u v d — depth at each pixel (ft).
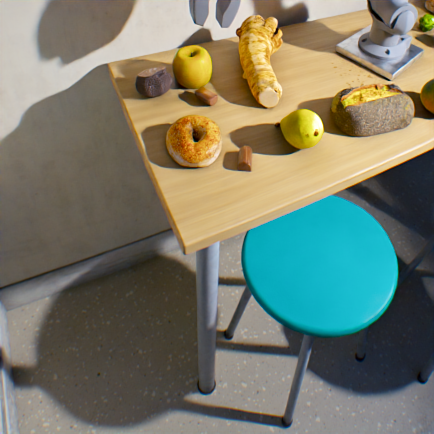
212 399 3.204
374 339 3.713
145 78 2.576
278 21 3.563
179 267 4.153
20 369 3.205
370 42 3.215
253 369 3.426
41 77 2.771
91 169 3.338
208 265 2.279
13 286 3.481
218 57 3.090
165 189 2.092
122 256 3.966
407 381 3.421
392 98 2.595
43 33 2.642
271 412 3.163
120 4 2.812
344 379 3.411
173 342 3.547
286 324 2.471
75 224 3.532
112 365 3.331
